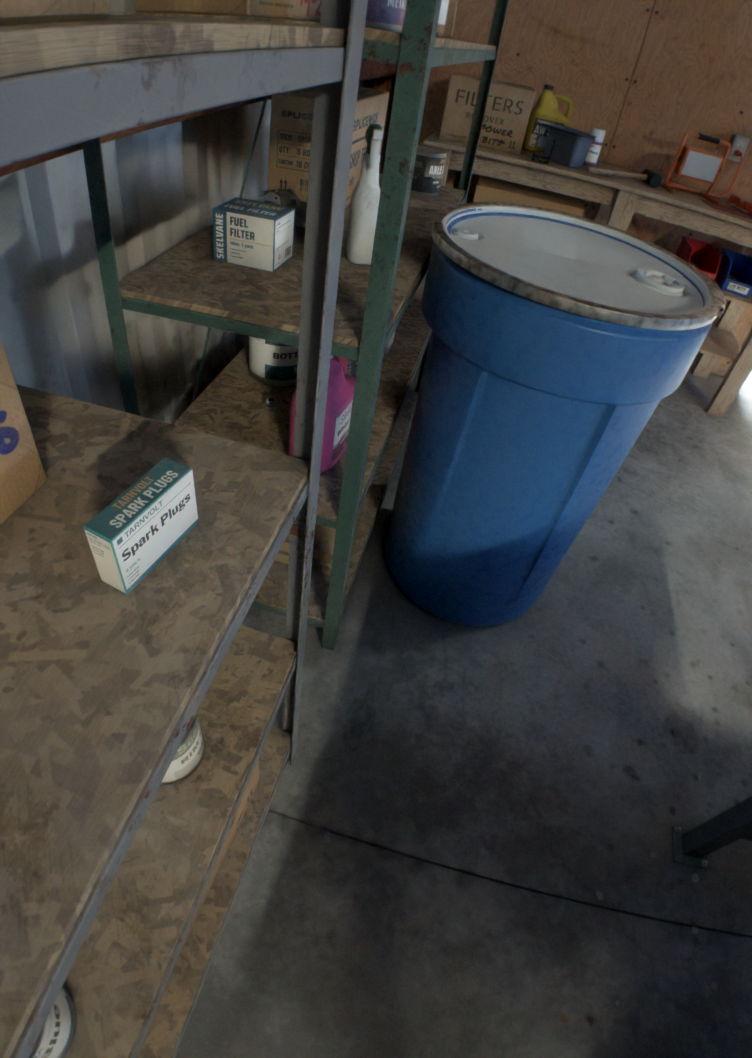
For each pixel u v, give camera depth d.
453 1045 0.911
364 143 1.379
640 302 0.978
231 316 0.916
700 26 1.996
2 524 0.539
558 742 1.389
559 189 2.259
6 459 0.516
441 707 1.428
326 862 1.136
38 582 0.497
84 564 0.518
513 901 1.112
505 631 1.621
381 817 1.217
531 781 1.309
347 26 0.367
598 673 1.549
